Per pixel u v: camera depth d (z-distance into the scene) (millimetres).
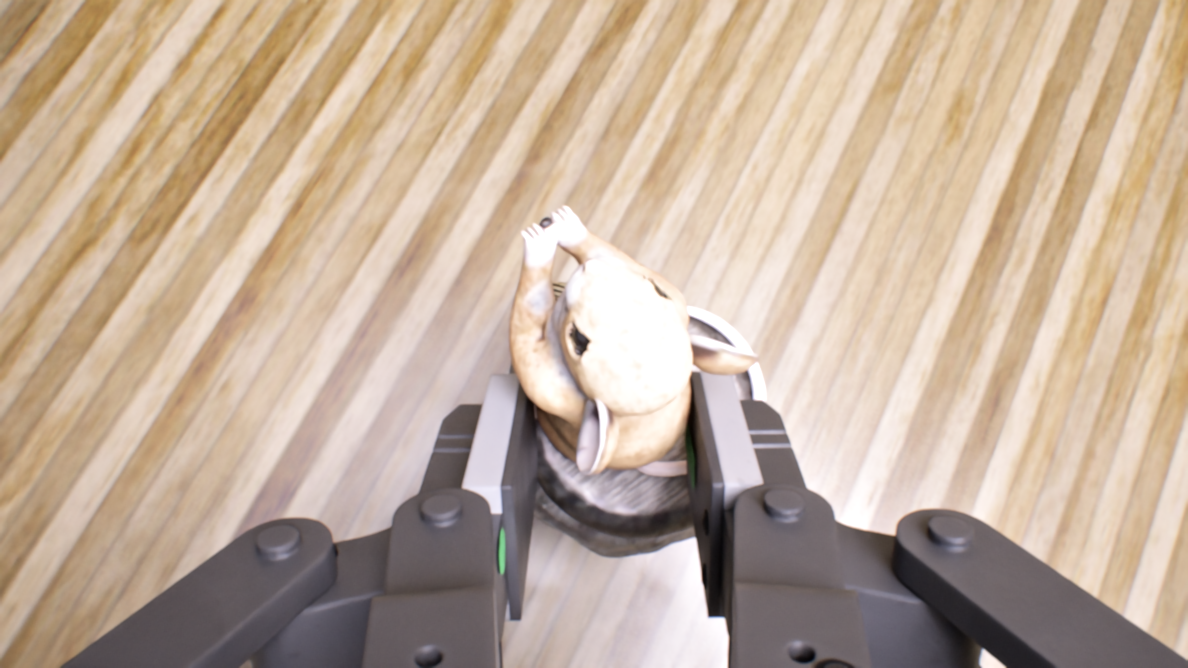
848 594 90
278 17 239
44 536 203
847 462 227
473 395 221
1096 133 258
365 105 235
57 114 226
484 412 139
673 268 234
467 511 113
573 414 133
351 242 226
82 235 220
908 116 252
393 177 232
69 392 211
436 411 219
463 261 228
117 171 224
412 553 106
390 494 213
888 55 256
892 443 230
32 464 206
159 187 224
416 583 101
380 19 242
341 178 230
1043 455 233
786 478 128
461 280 227
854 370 233
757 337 232
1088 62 263
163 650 92
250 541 108
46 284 216
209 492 209
